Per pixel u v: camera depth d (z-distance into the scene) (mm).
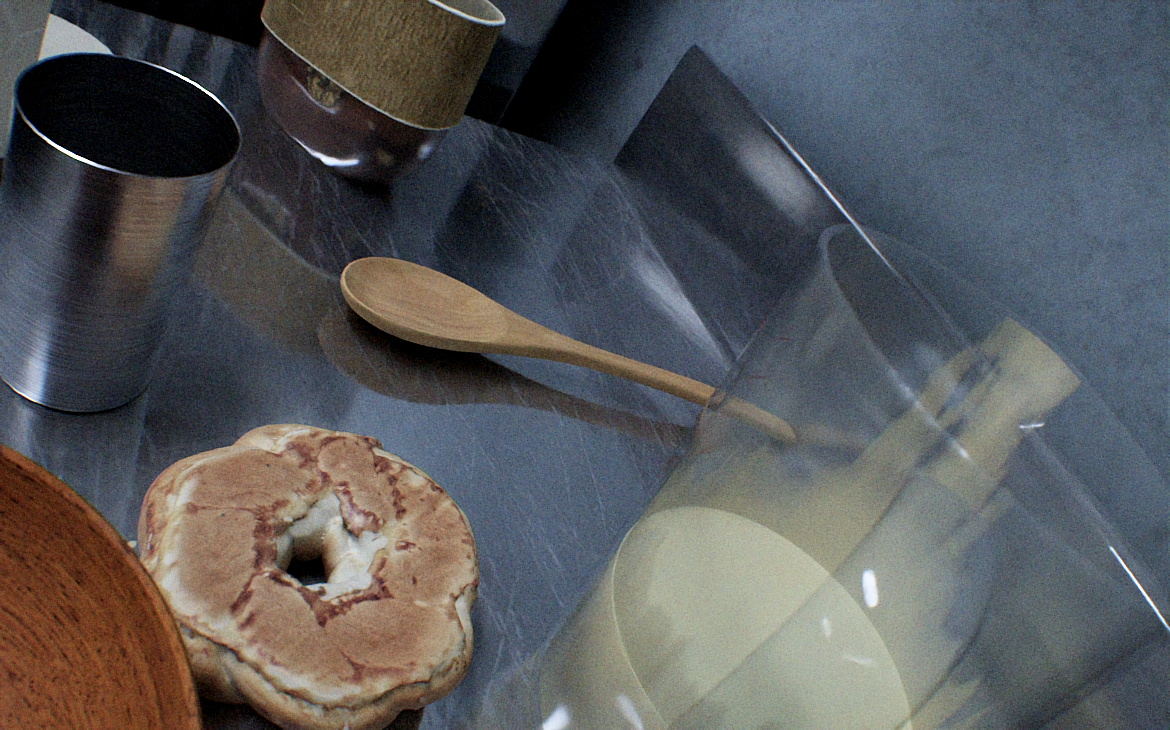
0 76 245
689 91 539
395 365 318
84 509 148
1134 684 276
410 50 352
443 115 375
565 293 426
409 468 243
